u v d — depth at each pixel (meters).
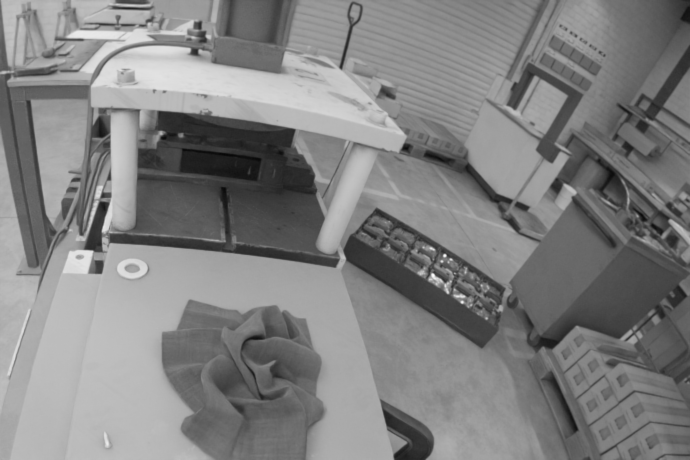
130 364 0.496
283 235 0.725
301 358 0.500
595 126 3.261
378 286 2.099
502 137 2.824
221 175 0.792
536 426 1.723
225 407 0.432
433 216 2.704
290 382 0.483
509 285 2.375
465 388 1.786
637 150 2.937
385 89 1.188
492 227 2.836
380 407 0.504
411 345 1.886
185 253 0.619
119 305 0.545
